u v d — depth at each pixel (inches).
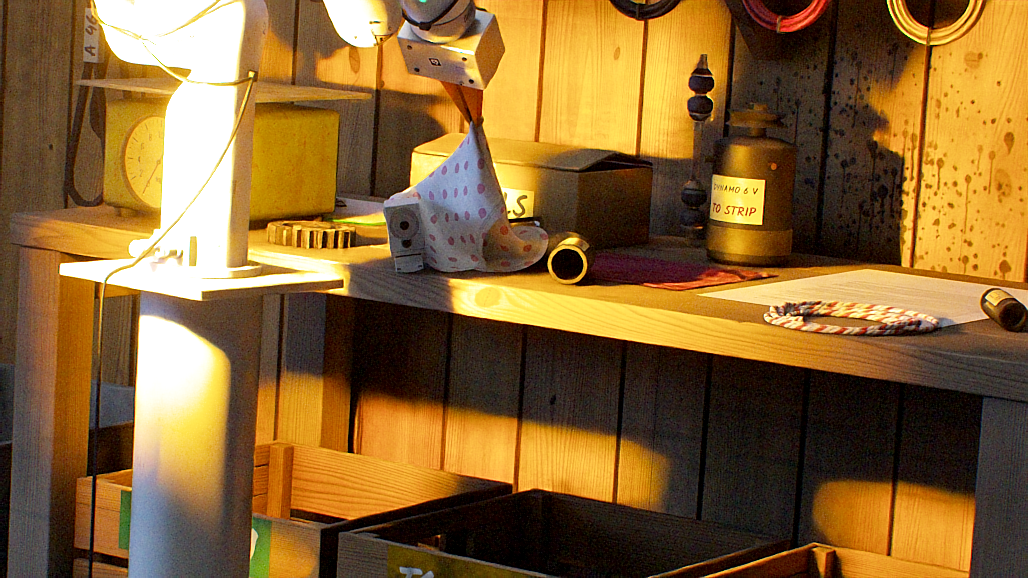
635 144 160.88
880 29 152.18
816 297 137.16
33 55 184.61
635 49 160.41
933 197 151.25
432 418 169.81
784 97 155.53
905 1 151.27
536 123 164.35
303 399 170.08
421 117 168.59
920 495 152.97
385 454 171.87
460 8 132.05
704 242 156.79
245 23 126.35
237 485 129.17
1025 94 148.01
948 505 152.13
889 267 150.68
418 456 170.57
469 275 137.86
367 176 170.98
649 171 153.90
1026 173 148.31
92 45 176.94
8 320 187.54
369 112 170.55
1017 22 147.95
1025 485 121.49
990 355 122.53
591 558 154.03
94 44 176.85
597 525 153.66
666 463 161.30
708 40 157.79
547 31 163.45
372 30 128.73
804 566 145.54
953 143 150.40
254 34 126.87
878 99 152.55
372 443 172.33
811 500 156.55
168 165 127.95
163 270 127.56
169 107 127.83
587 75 162.24
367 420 172.40
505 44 165.02
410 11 132.20
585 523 154.07
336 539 144.47
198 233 127.45
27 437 152.12
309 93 151.90
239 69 126.81
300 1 172.68
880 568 144.67
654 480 161.81
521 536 154.97
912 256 152.30
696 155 153.53
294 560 144.39
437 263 139.60
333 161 154.04
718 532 149.58
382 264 139.93
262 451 163.49
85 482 151.38
